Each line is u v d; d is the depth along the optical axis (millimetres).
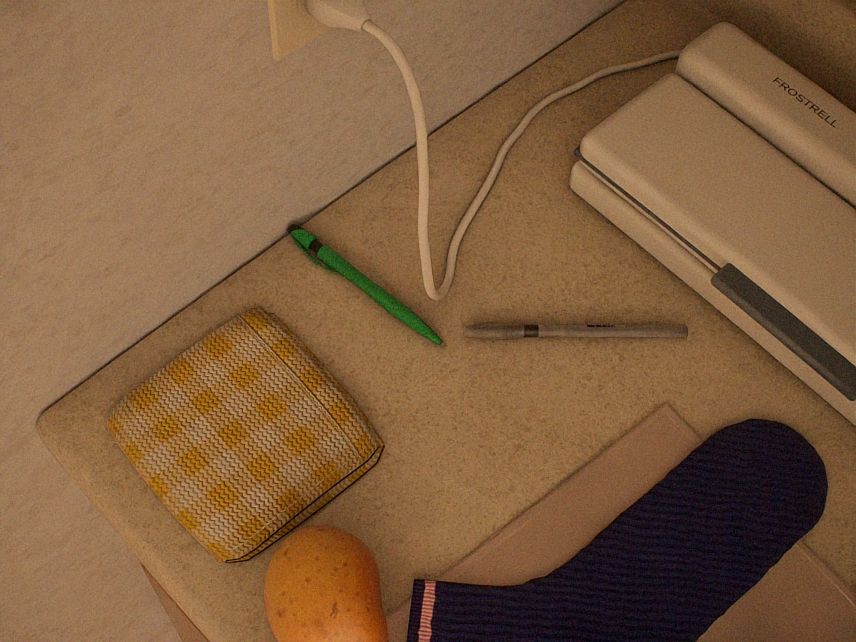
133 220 715
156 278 772
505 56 908
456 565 721
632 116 826
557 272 837
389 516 739
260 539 720
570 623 698
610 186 825
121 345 793
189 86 671
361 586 657
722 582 712
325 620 646
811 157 804
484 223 857
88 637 1056
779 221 783
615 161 807
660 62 946
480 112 912
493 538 731
